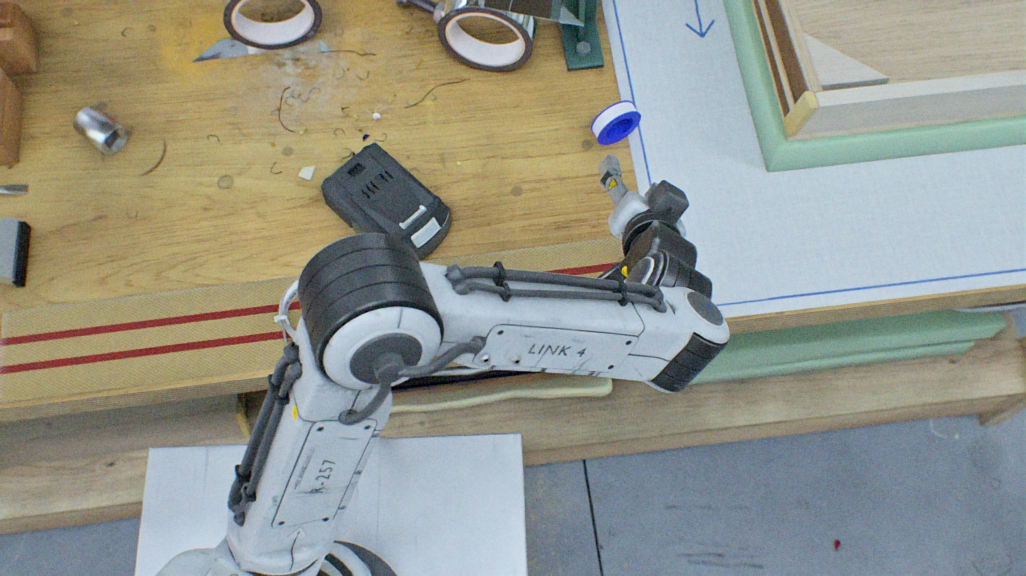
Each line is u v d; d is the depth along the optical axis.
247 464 0.608
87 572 1.709
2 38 1.017
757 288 0.978
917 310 1.004
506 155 1.037
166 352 0.949
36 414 0.956
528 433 1.587
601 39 1.093
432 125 1.050
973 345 1.649
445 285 0.539
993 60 1.011
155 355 0.948
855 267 0.988
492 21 1.102
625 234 0.761
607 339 0.590
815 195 1.018
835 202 1.015
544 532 1.737
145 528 1.020
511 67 1.061
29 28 1.065
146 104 1.058
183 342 0.953
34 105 1.057
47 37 1.091
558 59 1.083
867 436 1.807
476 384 1.550
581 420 1.596
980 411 1.702
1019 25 1.028
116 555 1.720
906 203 1.015
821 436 1.806
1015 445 1.802
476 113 1.056
